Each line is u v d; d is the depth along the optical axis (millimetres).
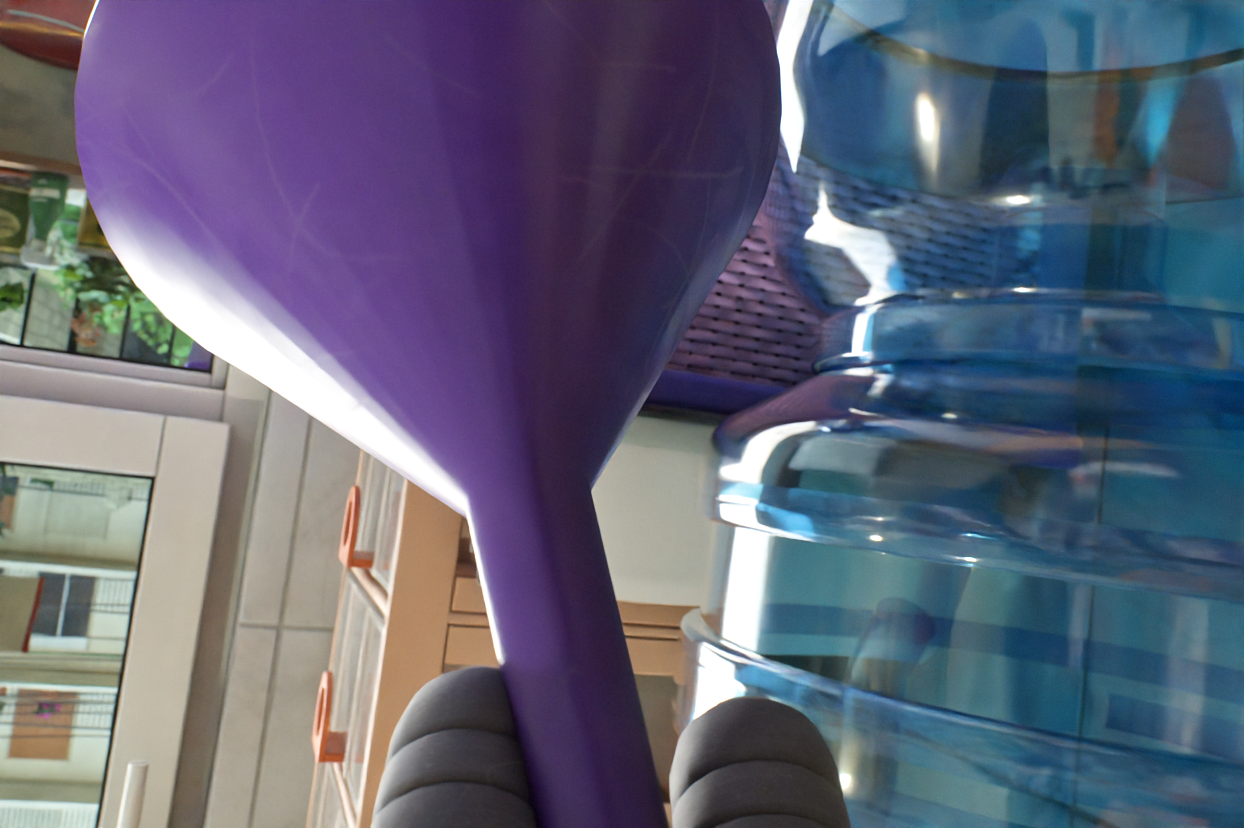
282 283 125
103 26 135
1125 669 604
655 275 129
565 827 85
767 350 561
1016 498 710
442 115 118
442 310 115
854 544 557
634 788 87
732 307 555
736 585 556
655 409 539
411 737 95
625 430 129
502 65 121
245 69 124
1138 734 589
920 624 590
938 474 556
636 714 94
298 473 909
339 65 120
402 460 122
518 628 99
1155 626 589
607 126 125
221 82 125
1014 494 712
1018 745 675
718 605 609
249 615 892
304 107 121
